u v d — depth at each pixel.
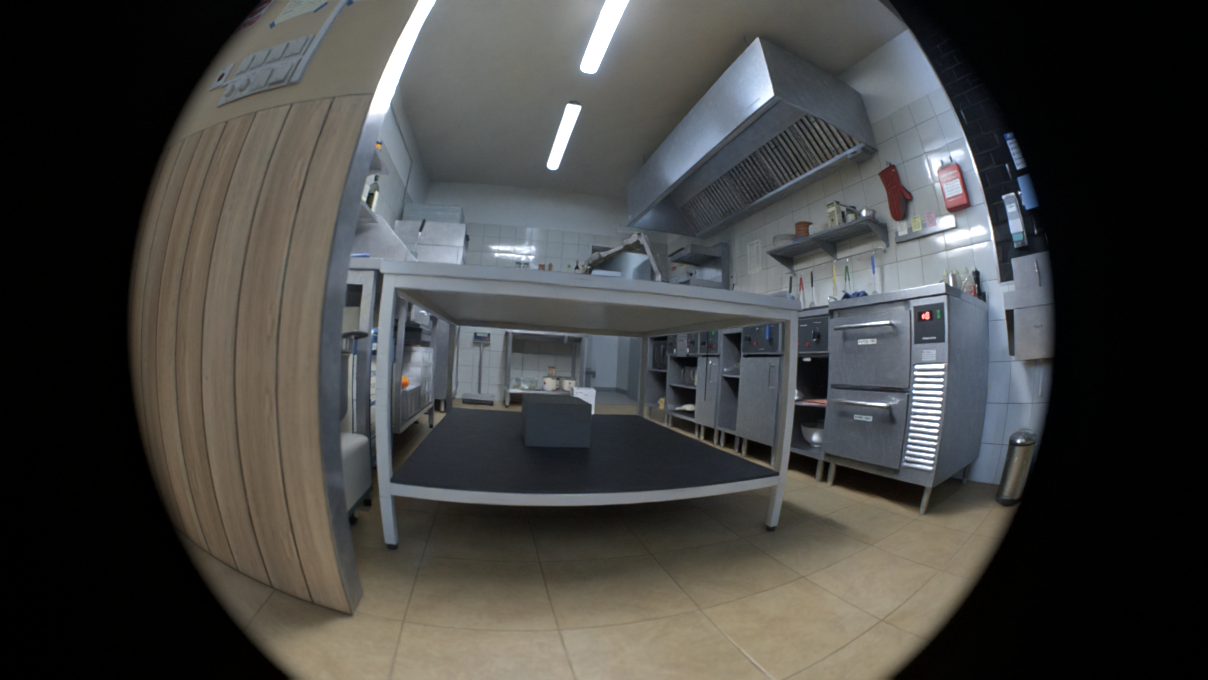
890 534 0.915
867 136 1.855
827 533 1.060
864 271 2.118
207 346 0.506
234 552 0.467
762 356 2.437
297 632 0.387
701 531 1.220
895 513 1.074
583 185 4.908
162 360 0.451
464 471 1.098
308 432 0.563
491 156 4.119
